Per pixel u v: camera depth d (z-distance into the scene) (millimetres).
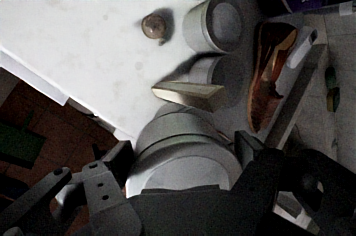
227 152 104
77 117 932
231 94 299
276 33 299
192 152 101
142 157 101
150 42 229
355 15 378
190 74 274
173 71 260
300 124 790
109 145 1079
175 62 258
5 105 684
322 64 512
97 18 186
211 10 205
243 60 336
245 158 103
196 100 163
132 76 229
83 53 189
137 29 215
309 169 68
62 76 183
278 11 309
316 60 495
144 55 230
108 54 205
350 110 658
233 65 281
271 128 463
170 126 122
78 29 178
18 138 782
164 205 56
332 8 363
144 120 255
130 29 210
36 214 57
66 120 902
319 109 611
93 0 178
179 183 174
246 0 303
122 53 214
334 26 437
